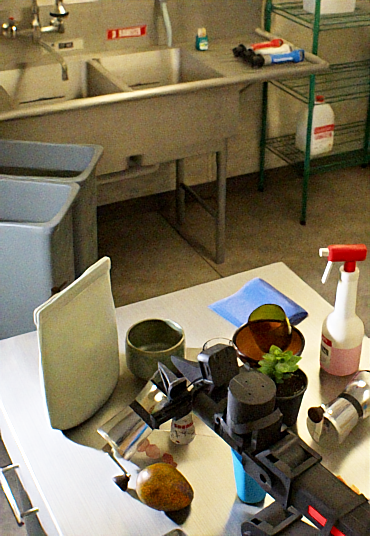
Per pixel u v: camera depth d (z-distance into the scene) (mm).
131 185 3895
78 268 2518
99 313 1403
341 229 3981
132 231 3832
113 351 1458
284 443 1020
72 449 1356
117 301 3303
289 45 3524
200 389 1093
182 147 3219
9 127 2753
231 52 3574
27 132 2799
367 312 3348
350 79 4402
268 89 4121
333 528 939
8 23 3119
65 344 1324
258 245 3791
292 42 4085
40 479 1287
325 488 966
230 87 3205
